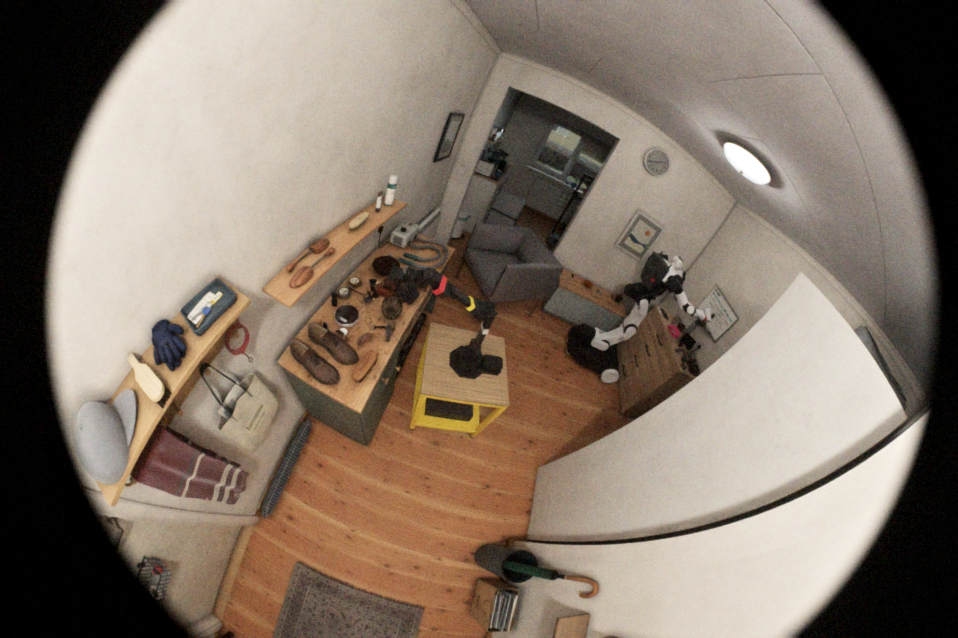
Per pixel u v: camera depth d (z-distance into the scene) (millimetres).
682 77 614
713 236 2298
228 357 573
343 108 658
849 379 185
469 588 928
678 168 1979
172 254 268
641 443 961
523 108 4024
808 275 958
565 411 2209
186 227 290
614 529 775
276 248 709
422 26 653
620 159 2125
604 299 2946
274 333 854
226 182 366
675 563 362
